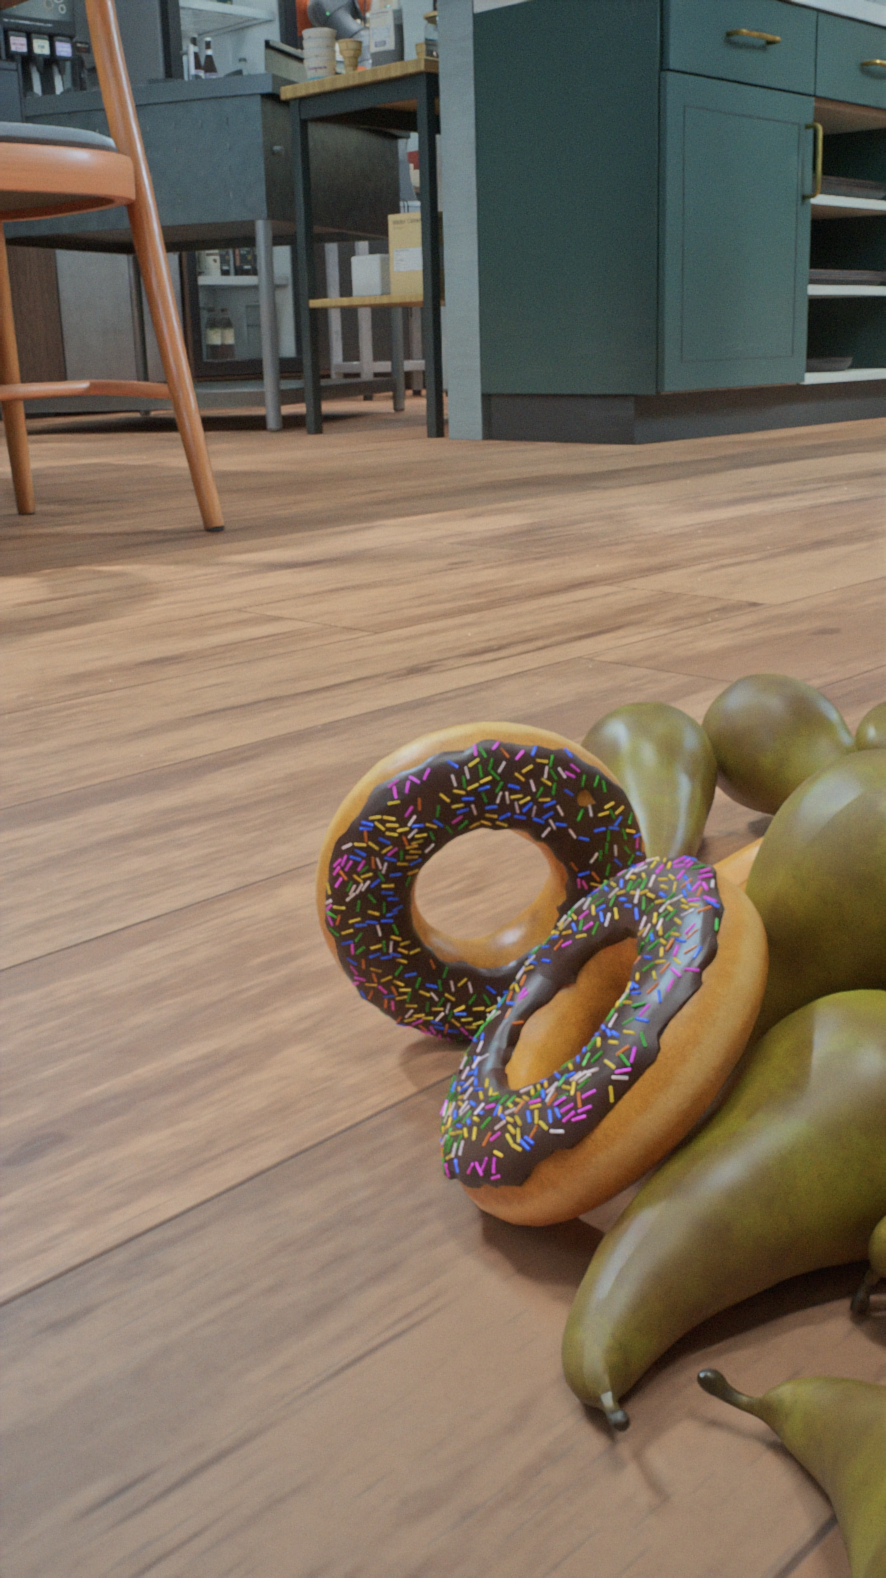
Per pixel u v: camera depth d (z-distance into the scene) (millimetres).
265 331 3721
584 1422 307
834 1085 334
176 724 888
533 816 439
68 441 3733
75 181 1587
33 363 4991
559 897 464
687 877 369
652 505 1931
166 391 1793
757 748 638
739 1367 322
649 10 2709
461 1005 463
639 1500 285
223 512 2008
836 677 954
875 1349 326
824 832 367
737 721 644
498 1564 271
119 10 5307
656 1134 332
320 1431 307
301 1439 305
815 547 1521
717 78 2837
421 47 3452
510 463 2634
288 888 616
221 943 561
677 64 2733
